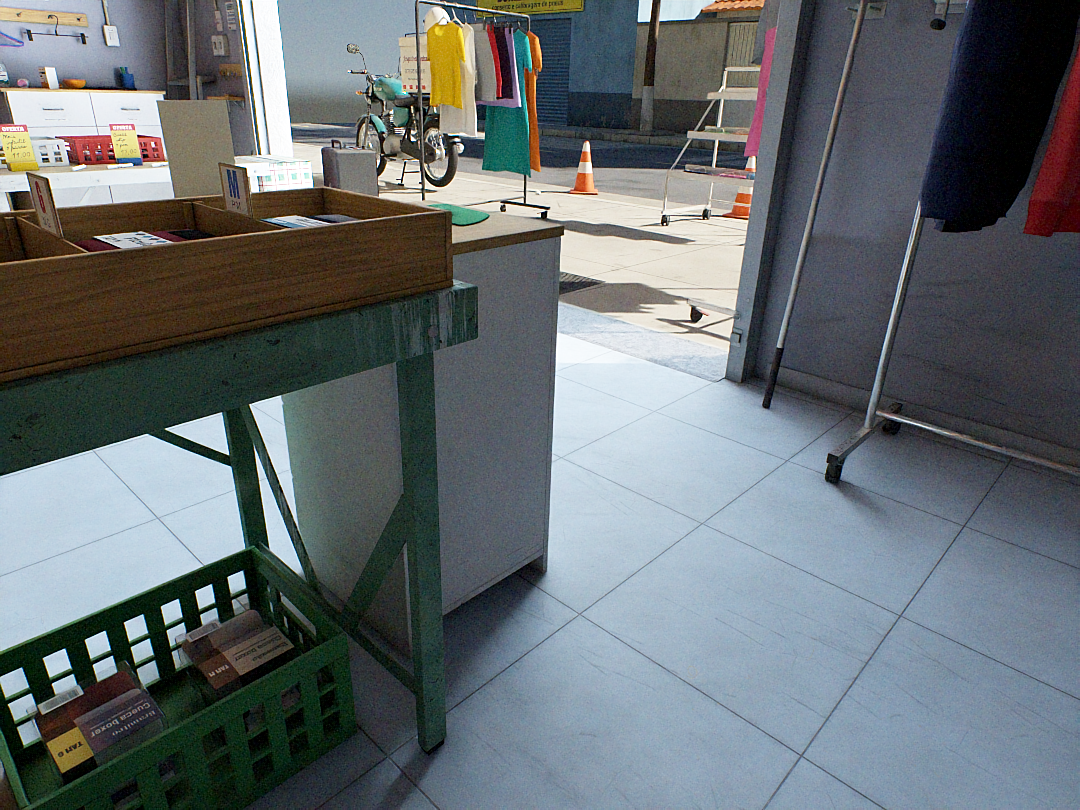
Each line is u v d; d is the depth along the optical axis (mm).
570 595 1411
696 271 4042
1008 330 1953
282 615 1189
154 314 576
